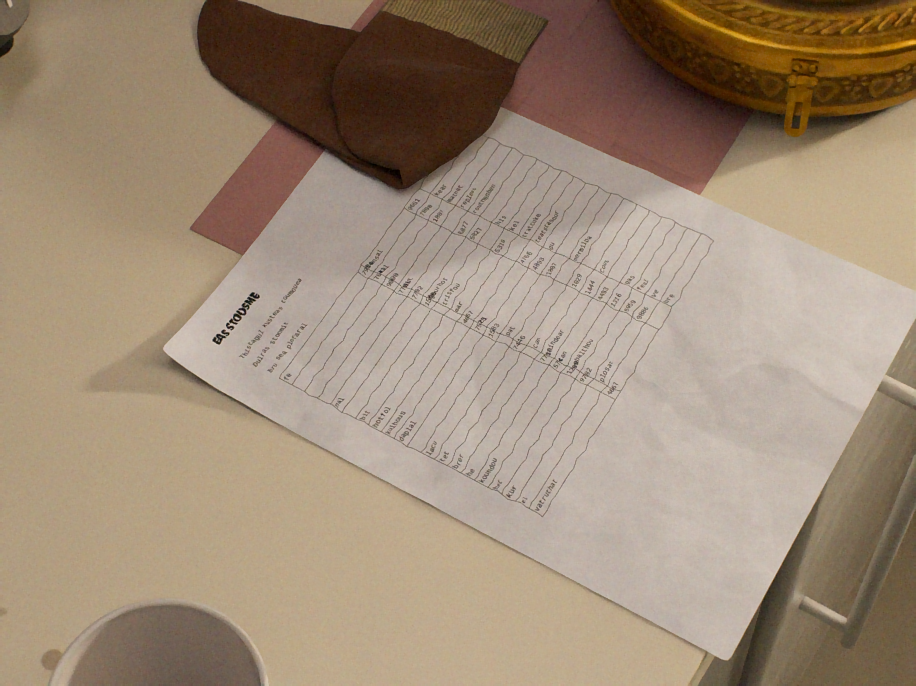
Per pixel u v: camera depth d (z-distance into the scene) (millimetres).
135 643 676
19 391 810
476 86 858
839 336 806
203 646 683
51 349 821
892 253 829
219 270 840
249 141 880
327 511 771
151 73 906
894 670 1657
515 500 769
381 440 788
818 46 810
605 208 848
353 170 866
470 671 730
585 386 797
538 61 899
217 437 793
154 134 885
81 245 851
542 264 833
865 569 1712
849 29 813
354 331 818
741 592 742
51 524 773
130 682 693
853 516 1220
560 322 815
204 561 761
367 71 877
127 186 869
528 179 859
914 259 827
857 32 812
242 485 779
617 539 758
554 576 750
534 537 760
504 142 872
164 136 884
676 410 789
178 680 705
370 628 741
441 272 833
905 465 1475
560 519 764
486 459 780
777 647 1169
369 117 875
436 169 865
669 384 797
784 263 828
